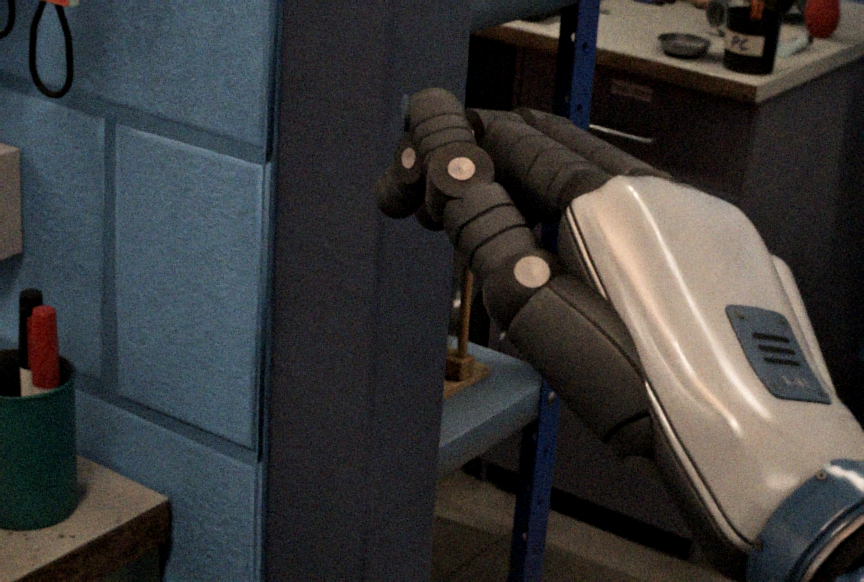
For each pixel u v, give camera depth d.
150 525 1.104
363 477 1.022
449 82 0.975
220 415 1.067
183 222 1.039
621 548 2.791
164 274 1.062
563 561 2.744
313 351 1.016
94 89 1.055
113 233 1.083
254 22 0.961
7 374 1.092
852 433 0.568
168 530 1.122
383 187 0.685
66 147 1.085
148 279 1.072
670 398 0.554
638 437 0.563
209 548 1.112
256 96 0.976
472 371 1.387
